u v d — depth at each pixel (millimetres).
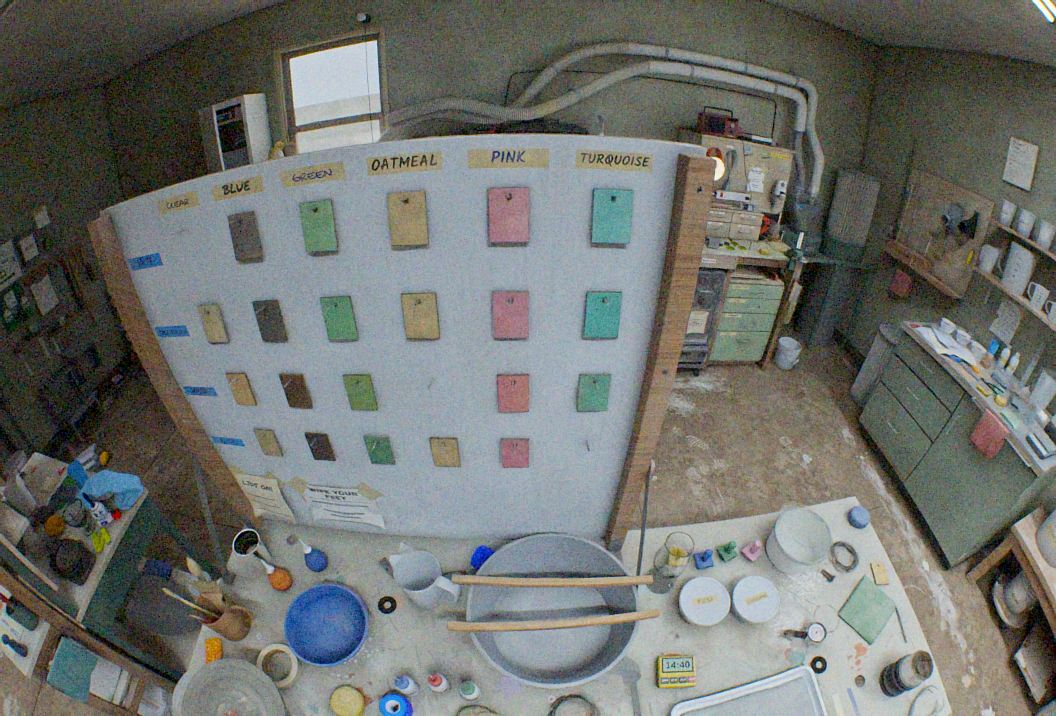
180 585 1191
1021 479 890
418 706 595
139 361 2828
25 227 1409
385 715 538
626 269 549
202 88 2117
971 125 1344
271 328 577
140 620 949
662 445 2229
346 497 843
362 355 624
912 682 430
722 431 2304
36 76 862
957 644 925
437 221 506
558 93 2422
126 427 2125
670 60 2258
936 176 1783
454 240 522
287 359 625
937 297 1953
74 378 1960
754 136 2179
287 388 650
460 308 580
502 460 750
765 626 707
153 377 598
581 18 2111
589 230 517
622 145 453
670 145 451
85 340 2130
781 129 2481
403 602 789
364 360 629
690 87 2362
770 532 917
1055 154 768
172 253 499
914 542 1475
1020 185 1084
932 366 1549
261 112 2259
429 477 797
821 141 2496
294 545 878
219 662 500
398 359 629
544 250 533
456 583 730
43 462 871
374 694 604
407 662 673
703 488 1964
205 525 1628
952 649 918
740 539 911
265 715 441
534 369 644
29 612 347
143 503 896
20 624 305
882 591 697
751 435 2264
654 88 2383
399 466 778
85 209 2039
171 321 572
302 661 635
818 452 2107
